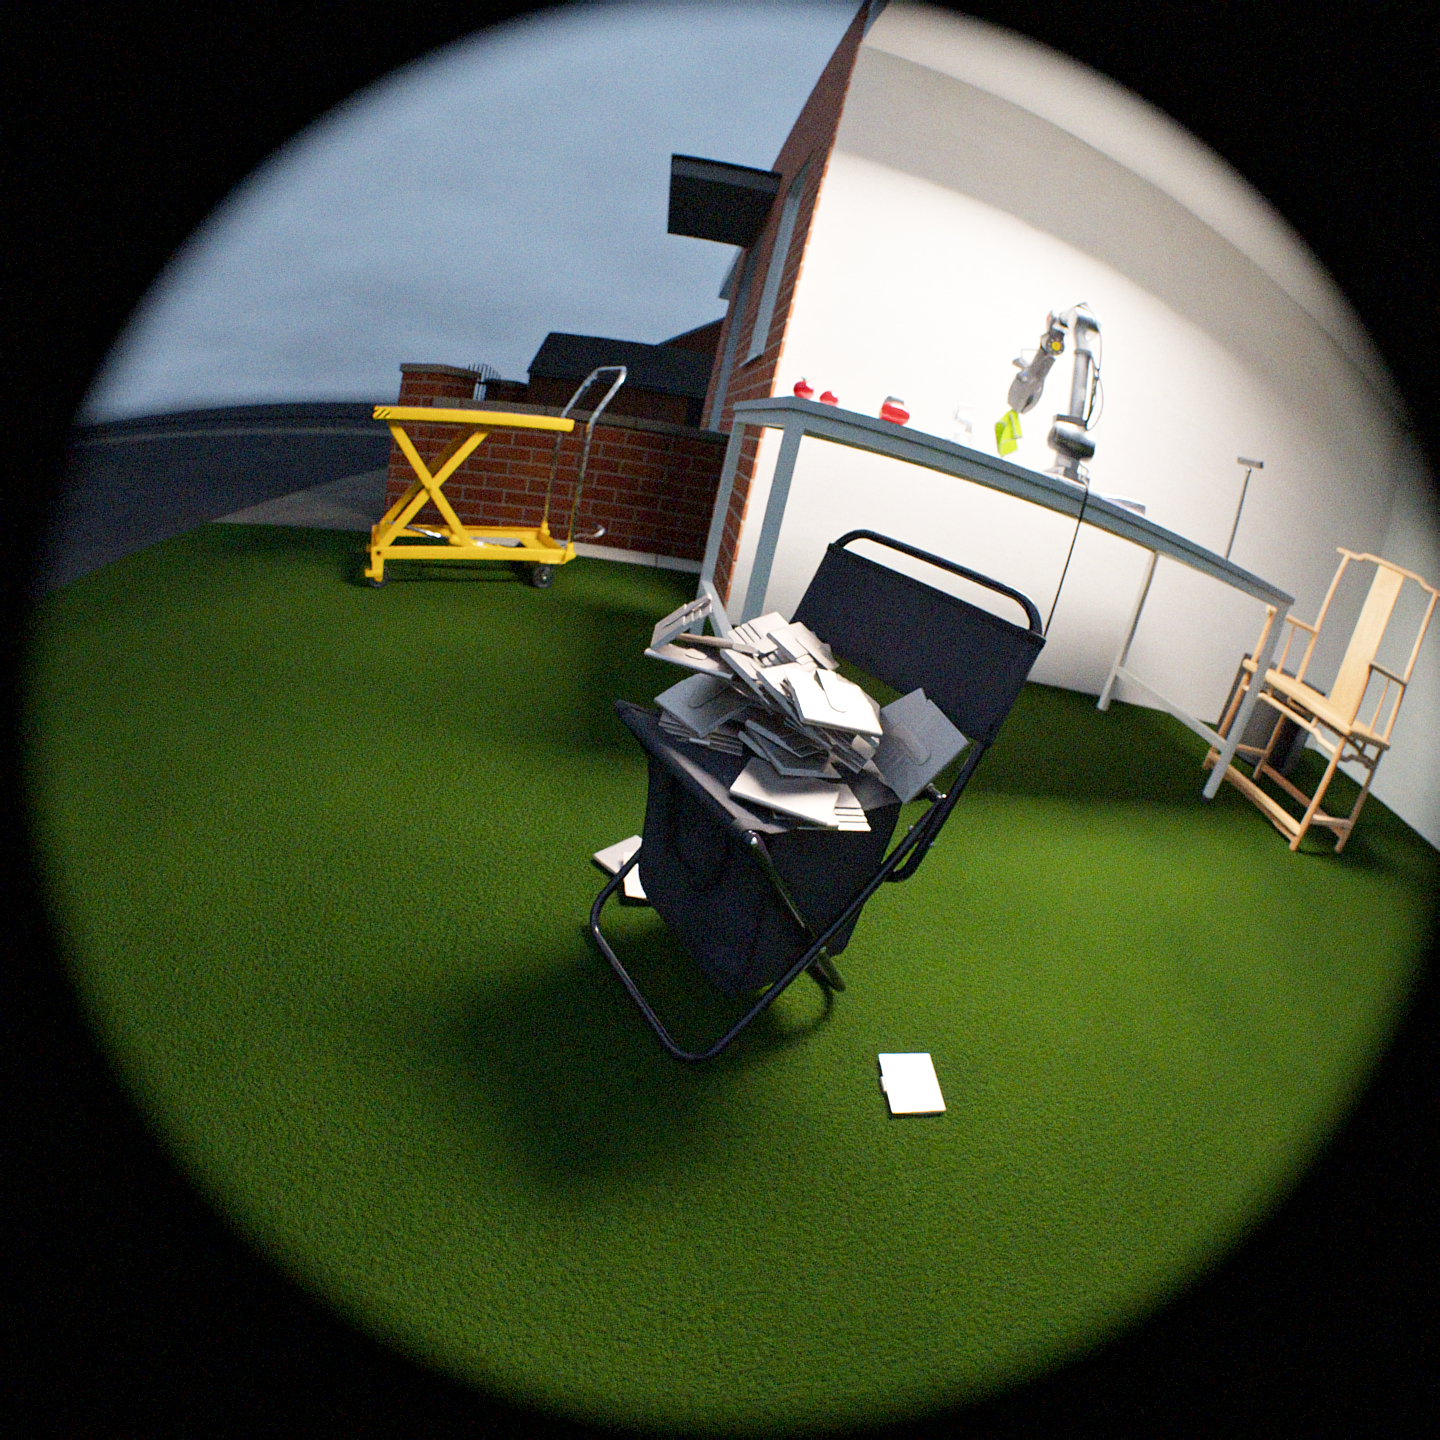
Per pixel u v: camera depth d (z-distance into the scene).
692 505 3.157
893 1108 0.683
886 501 2.256
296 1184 0.398
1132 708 2.706
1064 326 1.400
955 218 1.787
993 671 0.670
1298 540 2.513
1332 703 1.822
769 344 2.241
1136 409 2.165
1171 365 2.080
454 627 1.819
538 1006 0.738
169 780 0.853
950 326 1.984
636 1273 0.442
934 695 0.722
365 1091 0.540
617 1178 0.544
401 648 1.605
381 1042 0.609
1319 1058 0.751
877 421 1.164
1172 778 1.978
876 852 0.719
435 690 1.436
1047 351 1.487
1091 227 1.797
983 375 2.075
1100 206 1.749
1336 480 2.374
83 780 0.739
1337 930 1.188
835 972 0.779
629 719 0.716
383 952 0.734
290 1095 0.490
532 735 1.356
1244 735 2.409
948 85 1.495
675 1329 0.389
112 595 1.456
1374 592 1.628
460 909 0.853
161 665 1.180
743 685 0.711
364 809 0.985
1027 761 1.816
